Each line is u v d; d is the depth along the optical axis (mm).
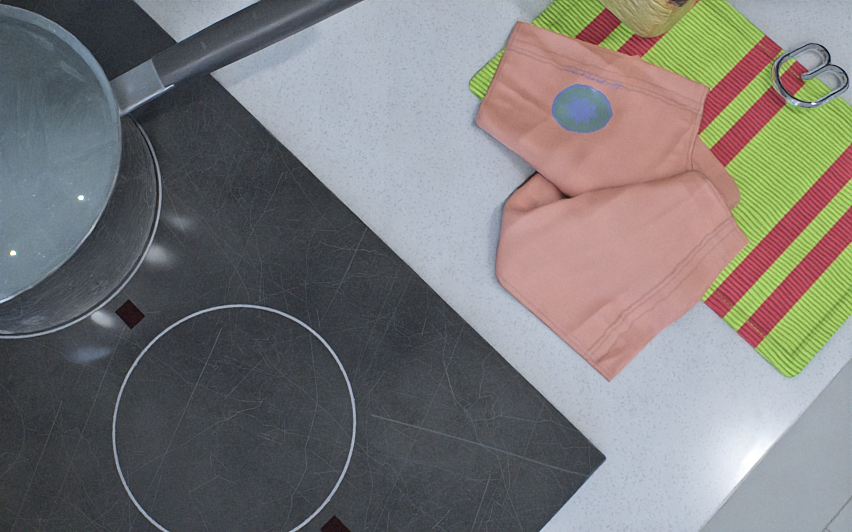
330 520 575
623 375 603
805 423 1496
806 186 631
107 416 590
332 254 616
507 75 647
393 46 658
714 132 640
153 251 616
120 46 651
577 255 606
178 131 636
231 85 651
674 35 658
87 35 653
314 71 653
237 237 618
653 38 657
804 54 658
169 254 615
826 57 652
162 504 577
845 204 628
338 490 579
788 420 597
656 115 638
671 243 602
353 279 612
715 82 649
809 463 1481
